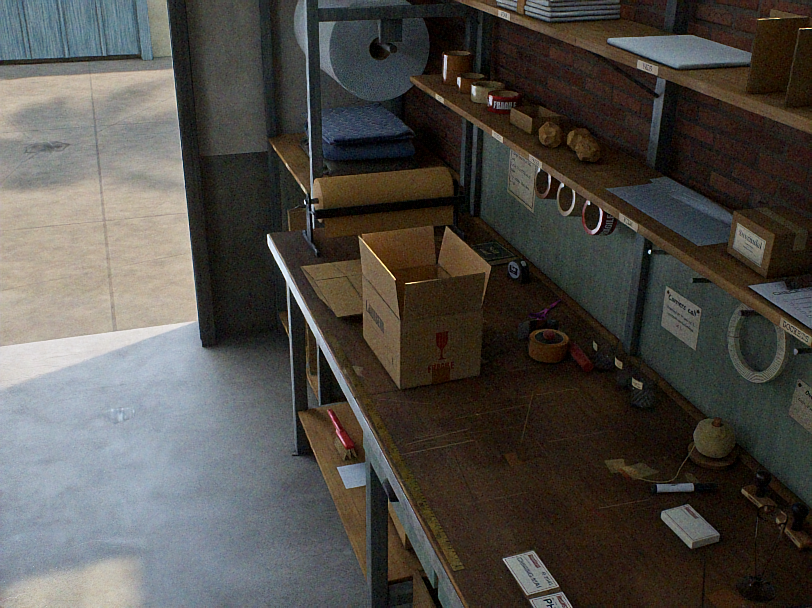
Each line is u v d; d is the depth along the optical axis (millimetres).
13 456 3544
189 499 3318
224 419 3793
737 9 1967
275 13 3894
